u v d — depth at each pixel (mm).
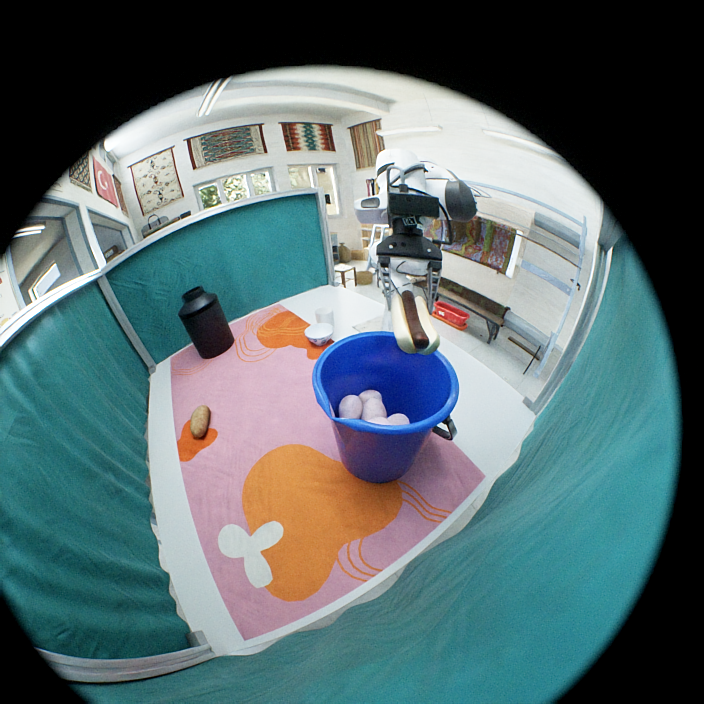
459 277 2037
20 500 103
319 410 706
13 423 122
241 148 1465
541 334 1486
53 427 261
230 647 330
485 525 254
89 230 444
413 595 221
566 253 885
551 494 119
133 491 523
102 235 1360
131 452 602
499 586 82
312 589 416
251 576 443
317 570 441
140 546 419
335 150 2045
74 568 173
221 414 757
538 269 1133
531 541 86
